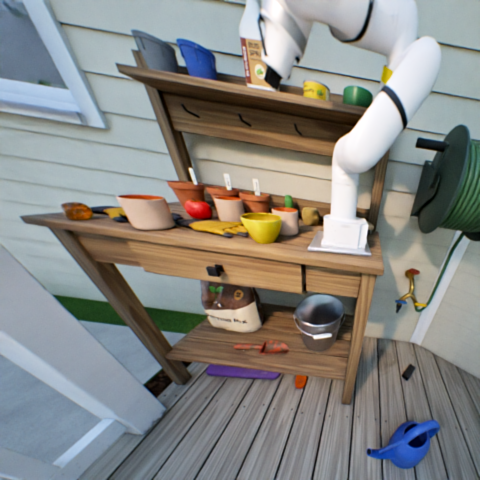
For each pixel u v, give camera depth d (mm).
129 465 608
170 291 1144
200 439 689
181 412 752
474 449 785
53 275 1118
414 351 1235
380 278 1020
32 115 671
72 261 1057
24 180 822
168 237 423
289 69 332
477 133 661
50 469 477
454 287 986
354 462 694
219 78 582
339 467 676
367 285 490
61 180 816
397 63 348
